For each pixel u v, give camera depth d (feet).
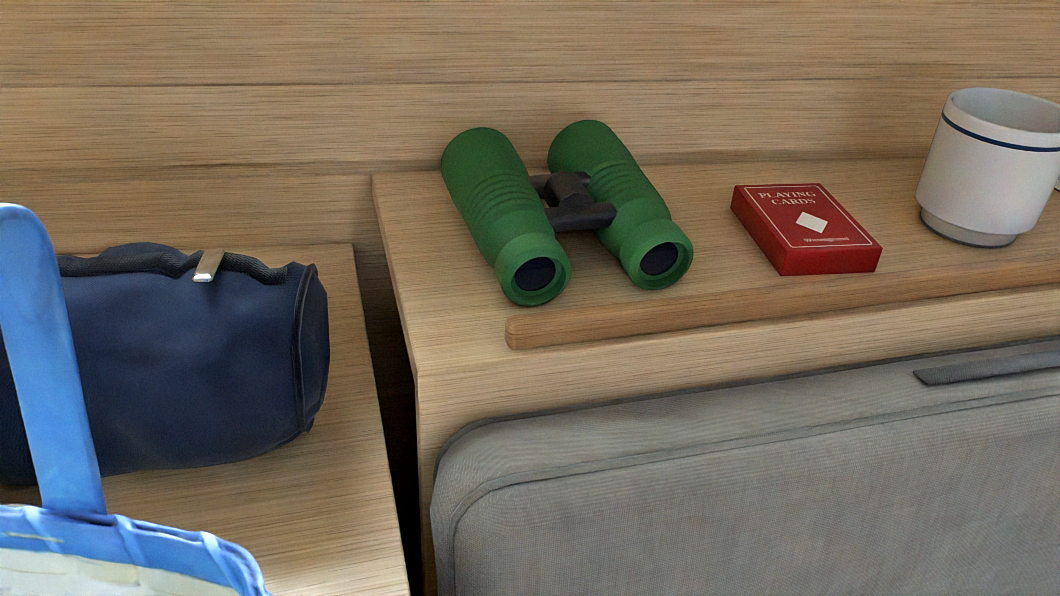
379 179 1.982
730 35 1.963
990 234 1.827
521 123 2.002
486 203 1.618
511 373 1.455
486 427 1.464
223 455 1.353
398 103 1.922
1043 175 1.721
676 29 1.932
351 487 1.434
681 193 2.003
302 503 1.399
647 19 1.907
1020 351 1.709
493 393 1.471
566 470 1.365
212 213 2.001
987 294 1.693
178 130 1.872
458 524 1.352
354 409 1.597
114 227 1.979
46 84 1.783
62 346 0.809
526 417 1.493
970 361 1.667
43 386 0.830
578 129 1.857
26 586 0.939
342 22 1.797
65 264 1.323
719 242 1.814
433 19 1.826
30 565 0.921
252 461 1.472
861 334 1.639
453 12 1.824
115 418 1.299
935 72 2.132
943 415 1.541
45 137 1.831
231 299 1.280
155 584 0.923
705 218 1.903
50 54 1.735
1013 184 1.730
